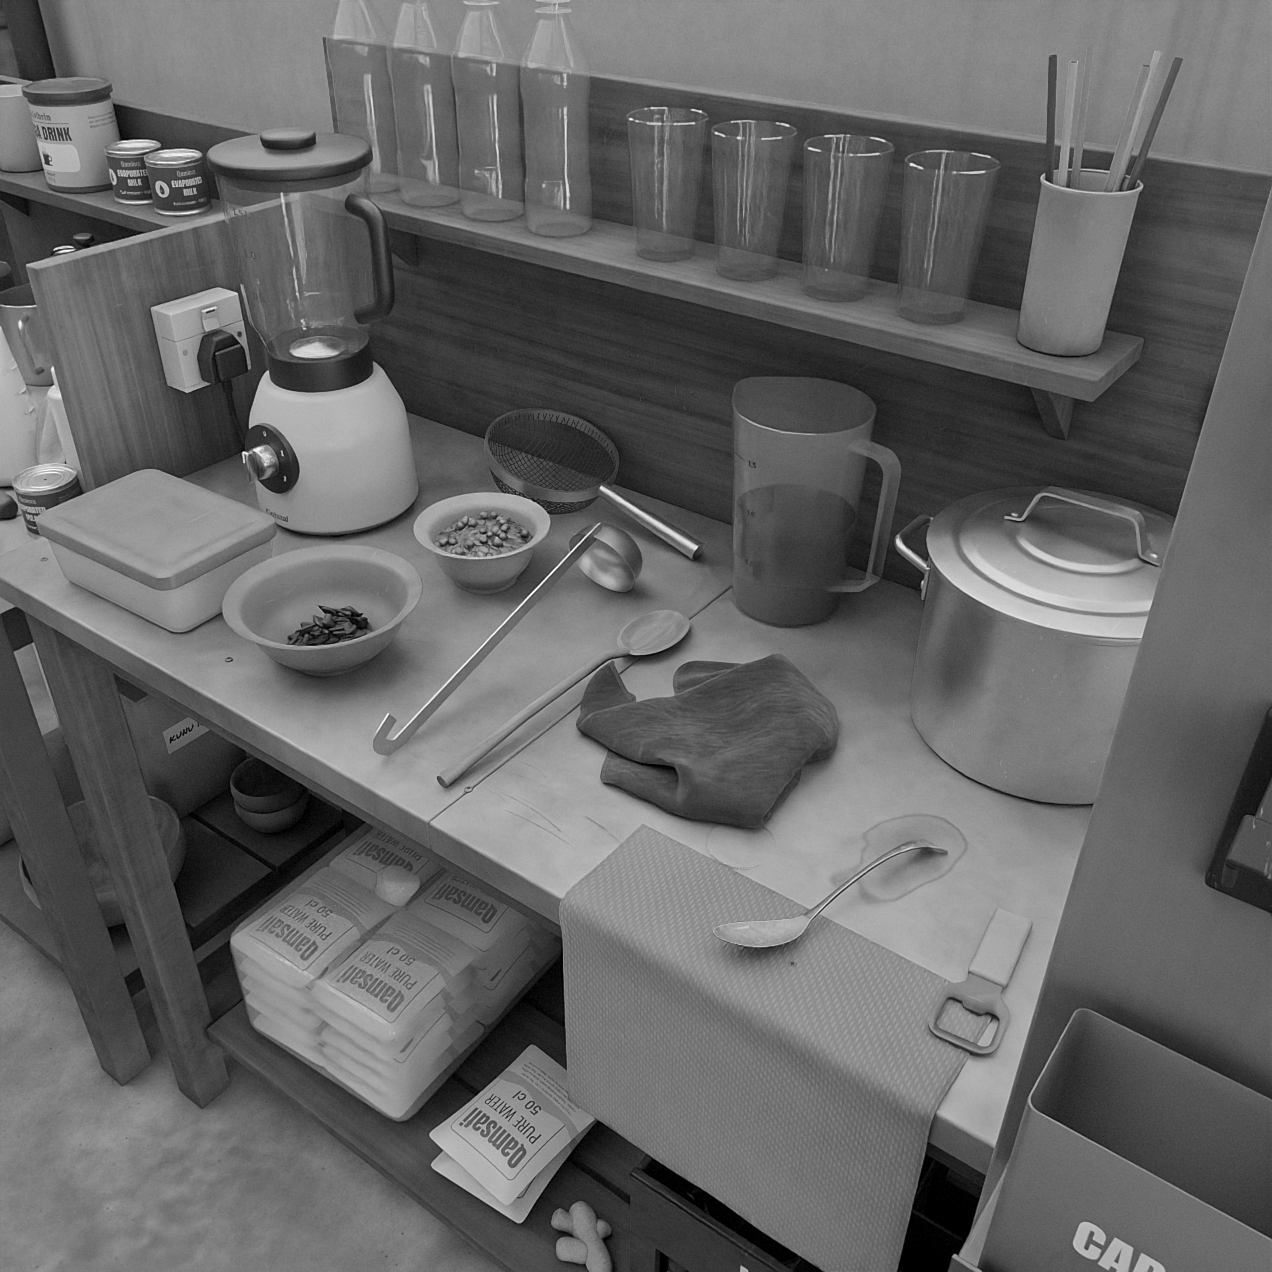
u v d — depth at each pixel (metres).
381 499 1.253
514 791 0.938
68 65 1.778
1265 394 0.405
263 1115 1.659
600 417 1.332
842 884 0.838
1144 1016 0.553
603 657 1.048
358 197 1.091
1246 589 0.438
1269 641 0.441
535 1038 1.600
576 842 0.892
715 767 0.925
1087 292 0.883
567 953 0.871
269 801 1.877
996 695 0.898
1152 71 0.849
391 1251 1.505
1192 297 0.917
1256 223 0.869
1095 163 0.915
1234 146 0.940
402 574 1.096
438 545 1.166
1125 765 0.500
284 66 1.515
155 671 1.075
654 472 1.321
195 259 1.295
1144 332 0.949
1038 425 1.035
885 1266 0.808
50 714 2.386
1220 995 0.523
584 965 0.864
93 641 1.126
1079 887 0.543
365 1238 1.518
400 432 1.254
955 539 0.933
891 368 1.094
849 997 0.777
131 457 1.313
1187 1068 0.537
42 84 1.520
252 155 1.088
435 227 1.199
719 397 1.223
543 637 1.113
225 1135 1.634
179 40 1.609
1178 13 0.922
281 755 1.002
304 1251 1.504
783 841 0.895
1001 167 0.958
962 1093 0.720
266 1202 1.556
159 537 1.123
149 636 1.109
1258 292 0.392
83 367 1.233
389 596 1.108
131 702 1.822
